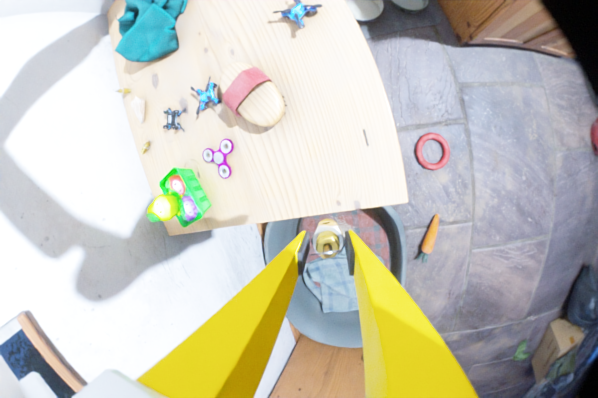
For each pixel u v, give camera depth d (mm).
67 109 338
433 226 714
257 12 229
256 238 965
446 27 357
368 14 492
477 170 548
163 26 276
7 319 202
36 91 256
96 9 309
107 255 430
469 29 251
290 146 311
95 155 414
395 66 564
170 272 578
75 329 331
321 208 329
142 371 442
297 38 230
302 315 1074
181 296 598
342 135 267
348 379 821
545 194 339
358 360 900
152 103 404
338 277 970
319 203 327
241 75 236
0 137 202
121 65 401
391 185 261
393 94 622
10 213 240
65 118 337
